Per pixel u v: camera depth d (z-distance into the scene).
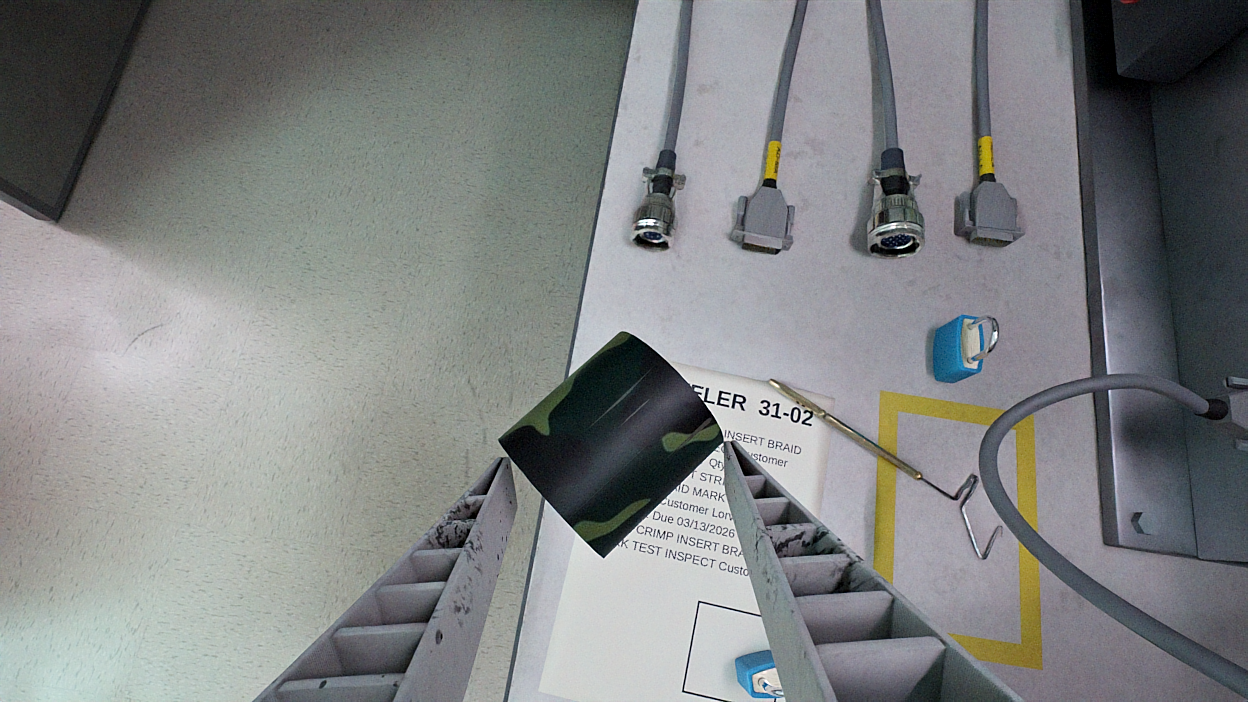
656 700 0.322
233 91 1.394
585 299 0.383
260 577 1.117
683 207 0.404
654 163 0.412
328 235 1.310
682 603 0.337
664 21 0.446
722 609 0.337
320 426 1.198
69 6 1.241
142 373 1.208
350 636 0.112
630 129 0.419
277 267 1.284
